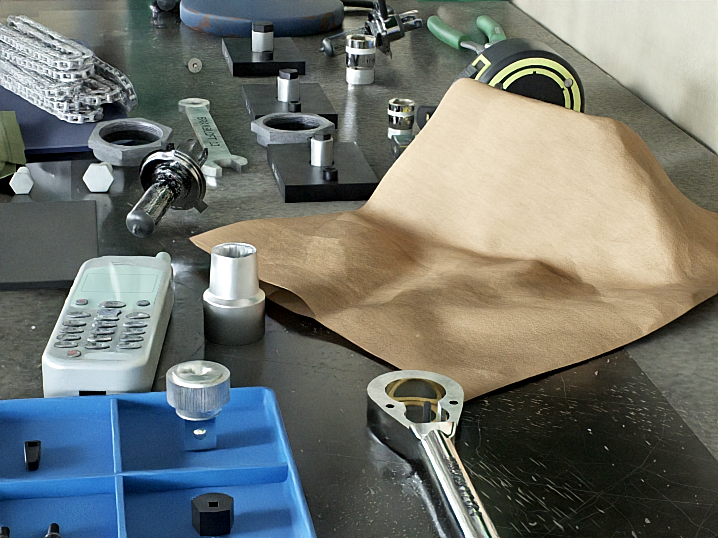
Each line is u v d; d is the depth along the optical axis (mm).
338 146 999
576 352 720
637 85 1202
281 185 935
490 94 868
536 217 835
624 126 831
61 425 635
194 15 1368
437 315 743
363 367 704
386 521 575
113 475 580
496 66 983
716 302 792
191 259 830
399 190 890
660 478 612
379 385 651
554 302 767
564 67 990
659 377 703
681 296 767
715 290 781
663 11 1142
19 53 1095
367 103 1149
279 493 587
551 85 993
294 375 694
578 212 825
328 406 665
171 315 756
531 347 723
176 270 813
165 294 725
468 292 777
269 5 1371
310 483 601
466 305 756
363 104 1146
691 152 1048
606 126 824
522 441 639
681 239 811
